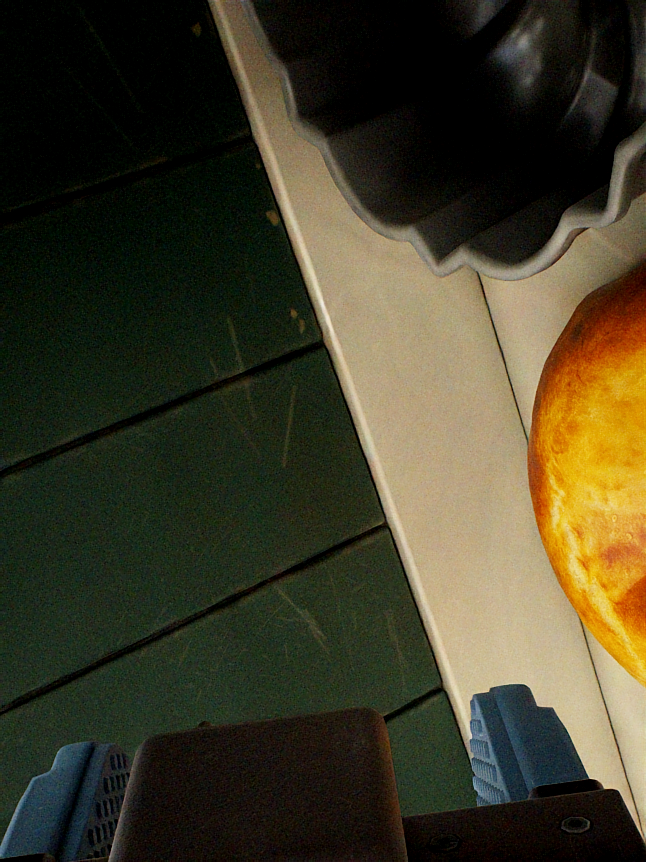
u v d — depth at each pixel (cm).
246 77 51.7
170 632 55.4
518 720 19.9
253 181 53.4
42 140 48.9
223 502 55.4
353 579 59.3
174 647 55.5
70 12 48.6
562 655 65.4
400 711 62.3
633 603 53.4
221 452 54.9
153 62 50.4
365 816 12.4
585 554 54.2
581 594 55.3
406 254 56.8
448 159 47.7
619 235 49.5
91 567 53.0
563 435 51.6
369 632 60.3
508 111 48.1
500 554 62.3
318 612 58.7
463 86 48.1
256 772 13.5
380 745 13.9
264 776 13.4
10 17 47.6
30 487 51.2
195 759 14.0
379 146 47.4
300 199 53.8
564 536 54.6
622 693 65.7
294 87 47.3
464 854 15.4
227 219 53.1
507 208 45.3
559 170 45.9
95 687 54.1
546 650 64.8
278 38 47.1
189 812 12.9
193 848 12.2
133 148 50.7
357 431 58.1
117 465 52.7
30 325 50.0
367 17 47.9
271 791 13.1
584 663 66.3
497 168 46.6
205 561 55.5
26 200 49.0
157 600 54.7
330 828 12.2
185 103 51.4
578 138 45.9
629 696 65.2
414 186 47.0
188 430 54.0
